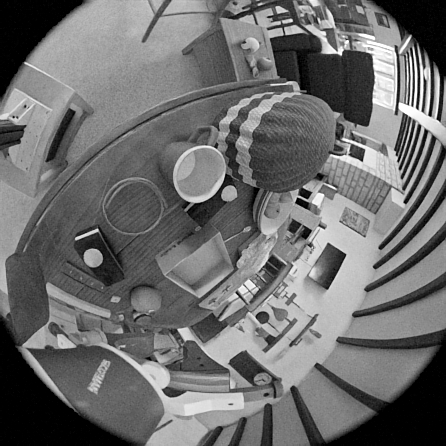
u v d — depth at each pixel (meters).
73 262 0.162
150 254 0.297
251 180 0.261
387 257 1.214
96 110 0.440
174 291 0.423
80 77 0.244
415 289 0.364
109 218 0.200
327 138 0.198
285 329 1.464
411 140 1.029
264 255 0.624
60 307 0.516
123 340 0.068
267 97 0.222
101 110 0.462
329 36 0.722
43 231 0.101
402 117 1.301
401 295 0.534
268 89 0.290
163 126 0.199
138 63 0.431
